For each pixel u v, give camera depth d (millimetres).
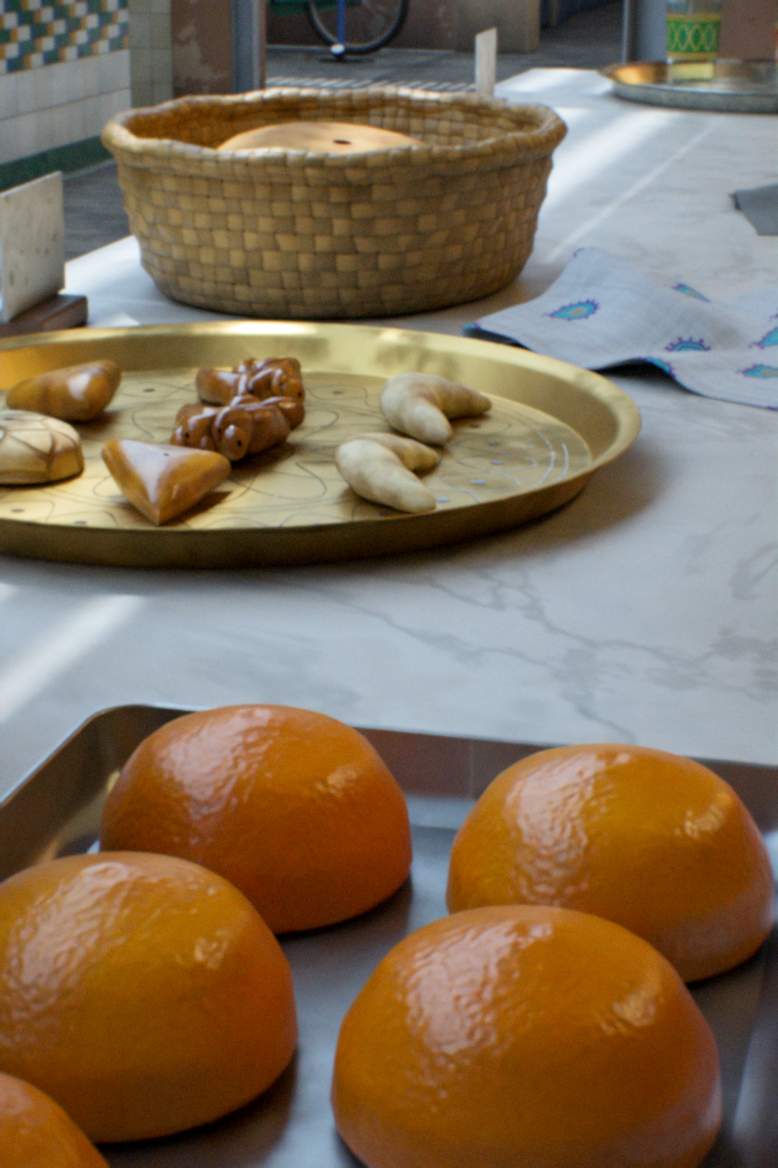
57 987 408
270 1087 430
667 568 748
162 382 993
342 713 622
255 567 747
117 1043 405
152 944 415
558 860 466
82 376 914
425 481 840
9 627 688
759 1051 442
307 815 488
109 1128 407
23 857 513
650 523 798
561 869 465
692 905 464
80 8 8178
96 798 551
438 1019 393
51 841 525
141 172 1137
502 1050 386
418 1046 393
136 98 9881
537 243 1362
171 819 489
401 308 1140
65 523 724
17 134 7769
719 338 1062
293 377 936
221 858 484
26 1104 361
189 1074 409
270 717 508
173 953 414
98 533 732
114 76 8536
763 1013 457
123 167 1159
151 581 732
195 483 797
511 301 1187
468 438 902
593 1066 386
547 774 486
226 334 1024
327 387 985
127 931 416
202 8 9522
